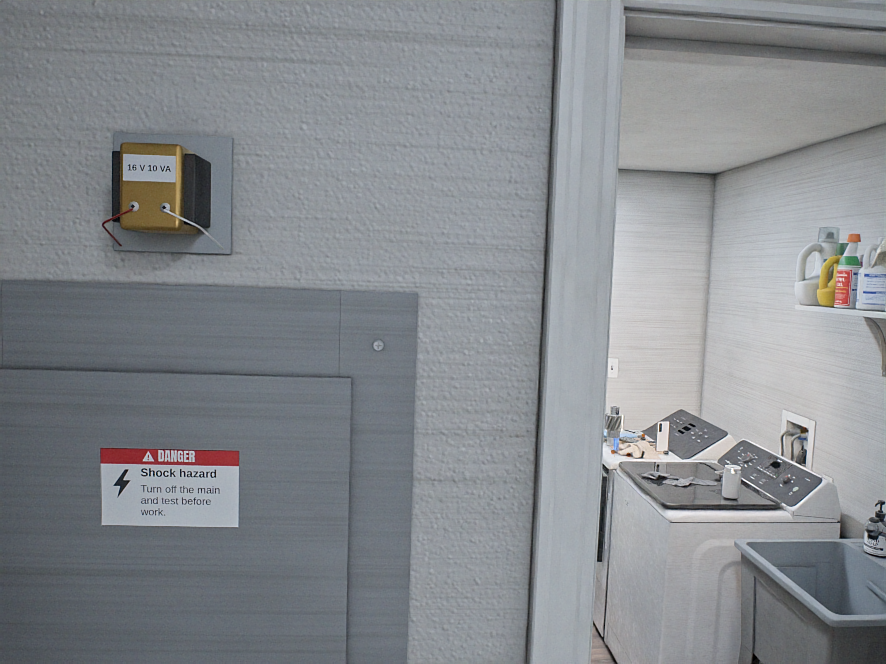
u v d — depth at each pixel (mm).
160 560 606
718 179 3978
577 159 594
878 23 610
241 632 617
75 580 603
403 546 626
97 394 591
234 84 585
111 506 599
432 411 621
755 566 2412
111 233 588
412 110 597
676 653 2660
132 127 582
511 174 608
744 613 2499
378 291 608
